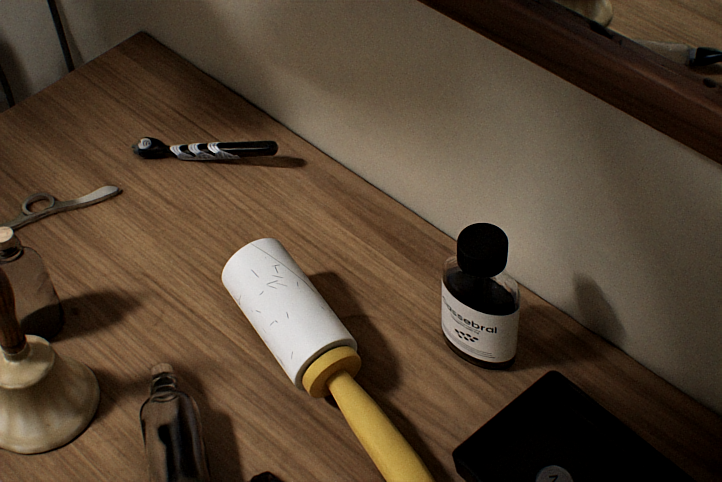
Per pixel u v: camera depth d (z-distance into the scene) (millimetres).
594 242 764
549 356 807
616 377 793
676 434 760
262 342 828
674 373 784
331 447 766
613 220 736
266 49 937
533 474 741
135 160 963
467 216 860
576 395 763
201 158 950
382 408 785
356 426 746
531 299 843
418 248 882
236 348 826
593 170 722
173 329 840
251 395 798
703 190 660
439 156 841
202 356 822
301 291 787
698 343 745
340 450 764
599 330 820
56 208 922
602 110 684
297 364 763
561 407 774
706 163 646
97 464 766
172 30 1043
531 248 823
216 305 853
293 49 905
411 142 858
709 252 687
